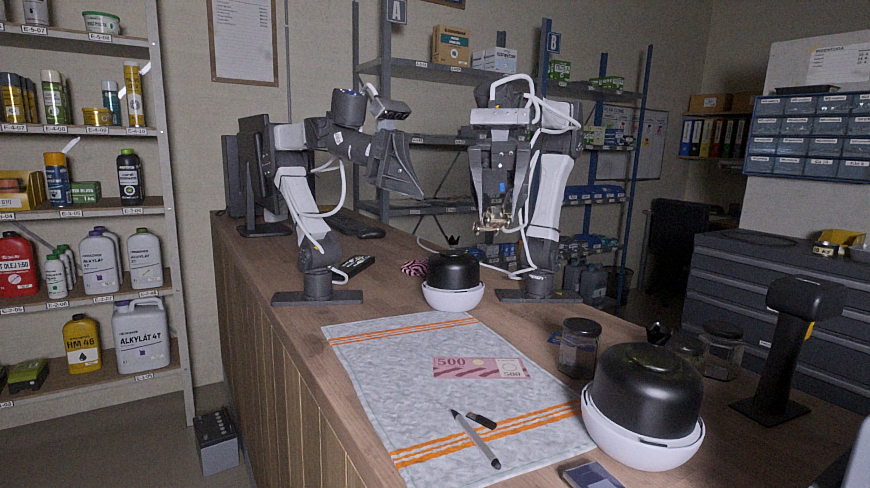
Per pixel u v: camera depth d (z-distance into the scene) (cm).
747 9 369.7
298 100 225.6
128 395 212.2
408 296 104.8
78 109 180.9
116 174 192.2
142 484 162.8
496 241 314.8
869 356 149.0
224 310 190.5
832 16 322.9
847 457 37.3
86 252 165.6
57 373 179.7
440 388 65.4
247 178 160.7
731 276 186.1
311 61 225.0
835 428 59.1
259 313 108.9
